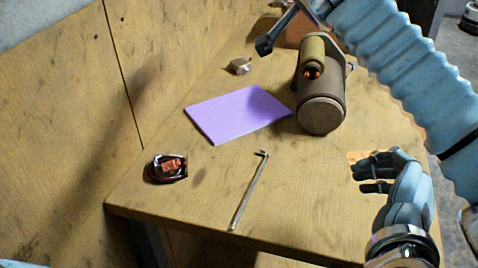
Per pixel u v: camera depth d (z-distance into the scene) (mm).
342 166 679
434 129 265
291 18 392
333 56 820
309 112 712
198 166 685
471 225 239
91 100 541
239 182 648
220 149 726
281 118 806
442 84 262
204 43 983
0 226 399
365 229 560
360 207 597
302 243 542
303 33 1076
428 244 265
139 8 627
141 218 614
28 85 411
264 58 1072
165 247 961
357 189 630
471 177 248
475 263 1409
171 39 776
